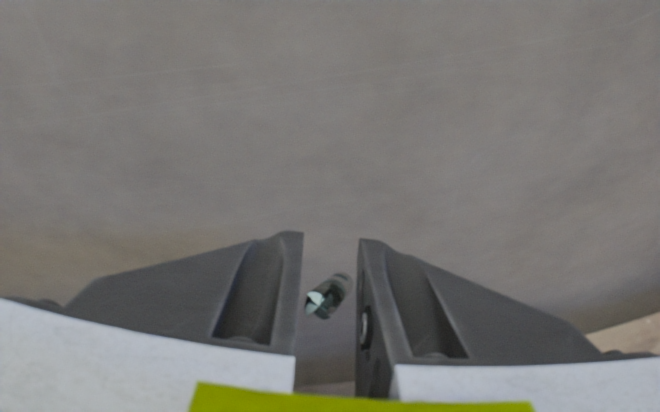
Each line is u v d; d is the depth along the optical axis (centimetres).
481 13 9.8
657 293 20.4
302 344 18.4
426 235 14.3
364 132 11.5
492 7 9.8
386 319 8.2
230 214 12.9
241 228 13.3
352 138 11.6
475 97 11.2
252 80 10.3
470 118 11.5
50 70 9.8
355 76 10.5
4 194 12.0
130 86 10.2
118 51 9.6
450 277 10.3
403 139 11.7
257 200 12.6
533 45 10.4
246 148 11.5
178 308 7.7
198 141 11.2
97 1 8.9
